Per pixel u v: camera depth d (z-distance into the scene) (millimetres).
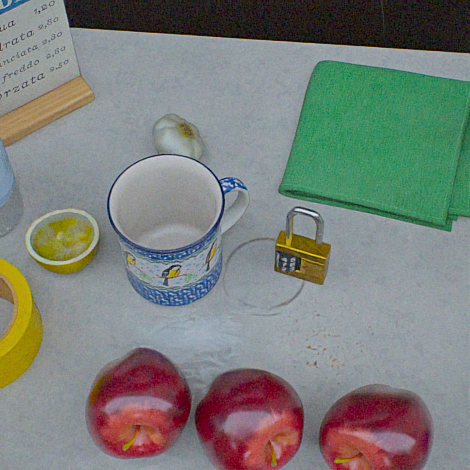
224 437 711
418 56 972
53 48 896
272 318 829
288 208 884
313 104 928
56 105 928
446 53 973
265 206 885
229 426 710
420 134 910
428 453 714
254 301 837
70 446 775
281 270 845
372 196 875
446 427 779
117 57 975
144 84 958
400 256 858
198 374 804
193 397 794
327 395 794
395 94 934
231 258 859
